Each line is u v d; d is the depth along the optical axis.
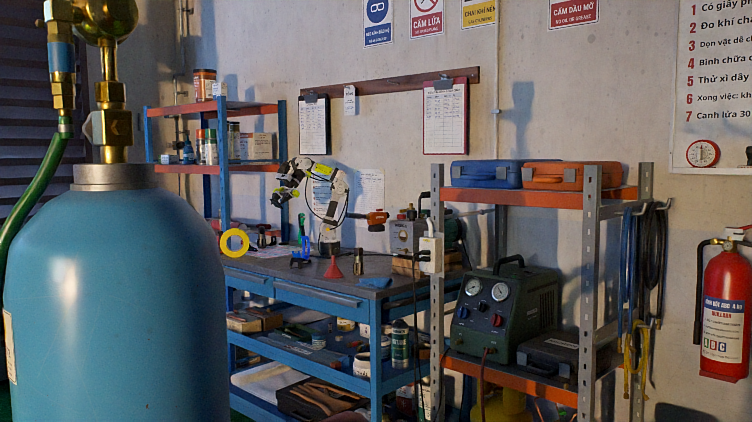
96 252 0.536
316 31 3.098
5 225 0.578
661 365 2.007
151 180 0.624
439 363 2.110
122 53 3.892
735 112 1.778
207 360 0.606
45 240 0.543
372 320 2.083
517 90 2.304
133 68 3.951
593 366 1.716
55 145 0.585
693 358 1.934
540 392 1.833
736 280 1.706
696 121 1.855
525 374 1.896
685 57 1.862
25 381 0.550
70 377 0.536
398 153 2.765
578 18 2.108
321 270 2.453
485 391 2.250
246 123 3.616
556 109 2.198
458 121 2.444
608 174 1.827
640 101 1.985
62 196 0.588
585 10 2.088
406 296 2.234
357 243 3.010
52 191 3.551
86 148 3.606
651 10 1.938
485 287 2.049
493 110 2.362
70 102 0.577
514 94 2.315
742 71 1.757
